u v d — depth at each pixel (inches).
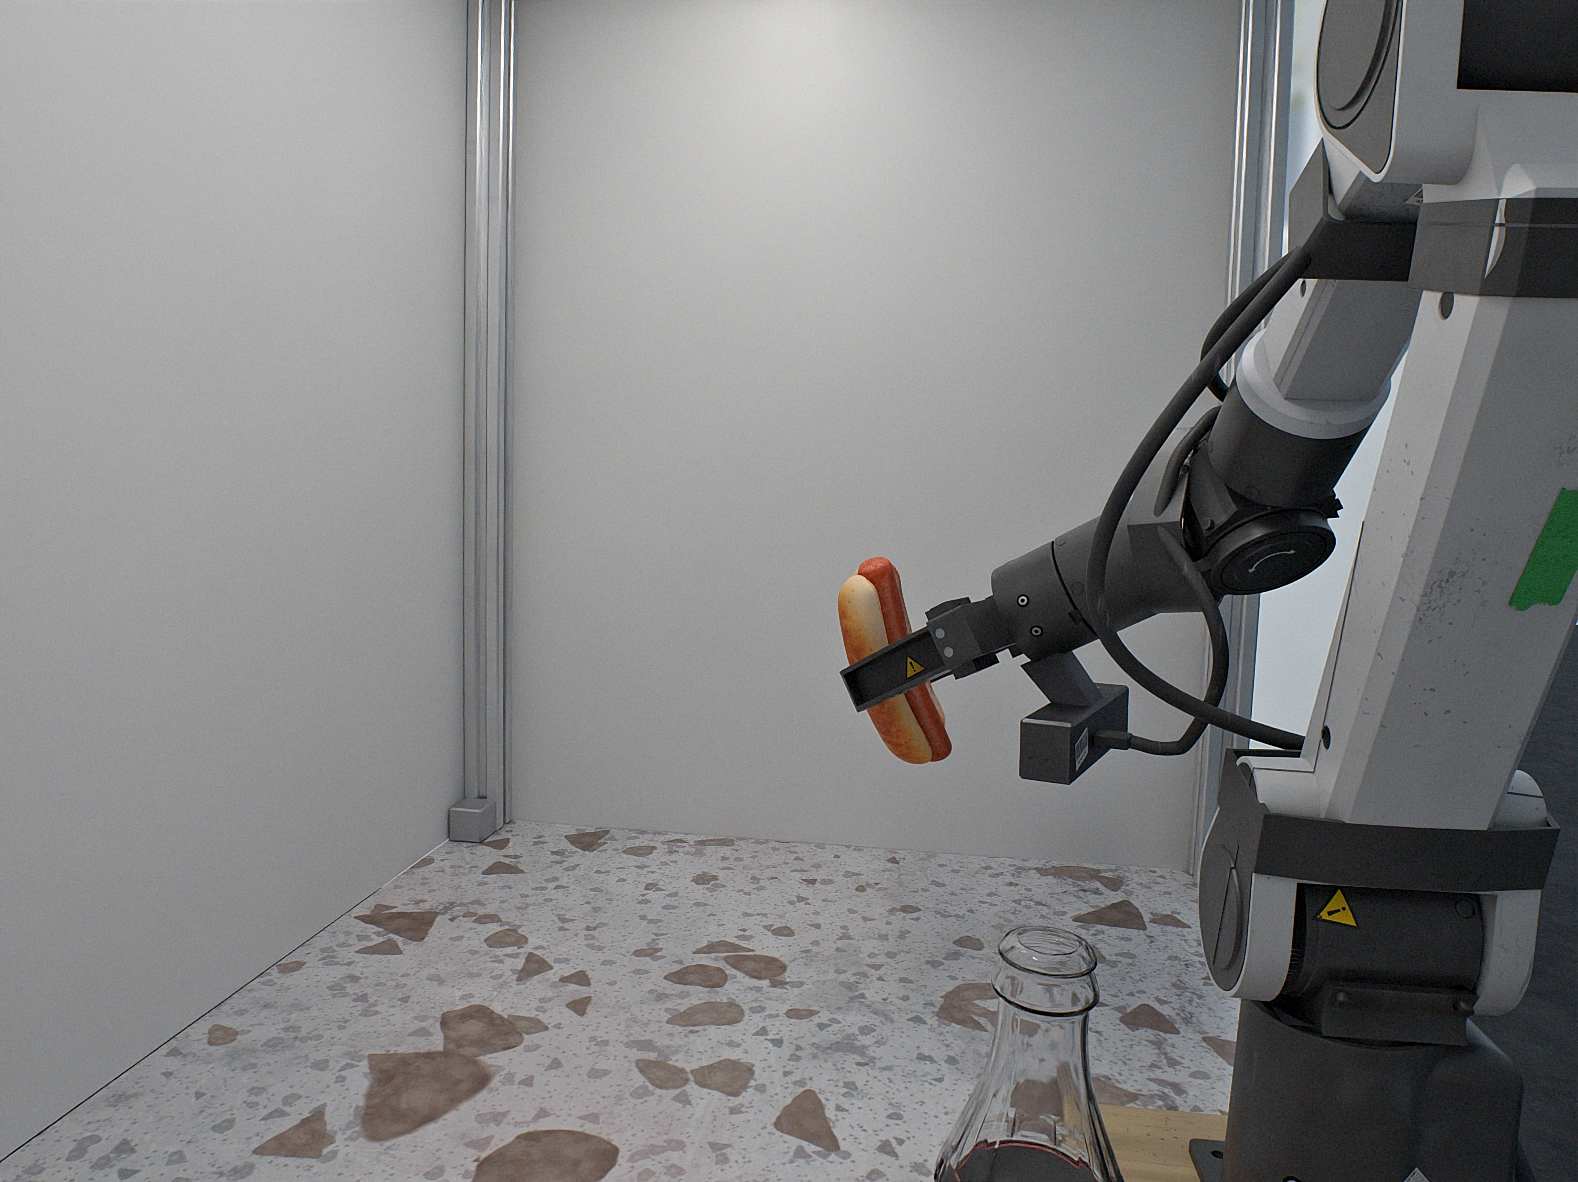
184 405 19.29
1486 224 9.40
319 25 22.90
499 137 30.29
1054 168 29.19
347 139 24.29
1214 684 18.08
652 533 31.86
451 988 22.01
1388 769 12.00
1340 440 15.87
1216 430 17.61
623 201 31.09
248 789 21.66
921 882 28.97
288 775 23.07
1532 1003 92.43
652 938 24.85
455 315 30.40
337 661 24.91
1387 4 9.92
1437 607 10.92
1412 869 12.49
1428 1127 13.02
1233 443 17.03
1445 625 11.01
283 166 21.91
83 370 16.85
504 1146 16.71
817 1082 18.87
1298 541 18.00
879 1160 16.64
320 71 23.05
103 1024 17.76
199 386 19.67
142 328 18.12
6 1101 15.75
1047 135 29.14
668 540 31.81
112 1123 16.80
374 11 25.14
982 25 29.13
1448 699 11.43
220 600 20.56
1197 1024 21.26
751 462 31.22
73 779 16.98
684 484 31.58
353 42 24.30
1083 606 19.94
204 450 19.90
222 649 20.68
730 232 30.70
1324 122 11.55
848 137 29.95
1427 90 9.67
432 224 28.72
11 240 15.33
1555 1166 68.73
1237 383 16.53
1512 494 10.20
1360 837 12.48
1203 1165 15.71
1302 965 13.15
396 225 26.77
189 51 18.88
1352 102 10.74
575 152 31.18
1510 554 10.51
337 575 24.76
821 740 31.65
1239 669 28.55
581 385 31.78
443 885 27.73
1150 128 28.71
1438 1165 13.04
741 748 32.04
